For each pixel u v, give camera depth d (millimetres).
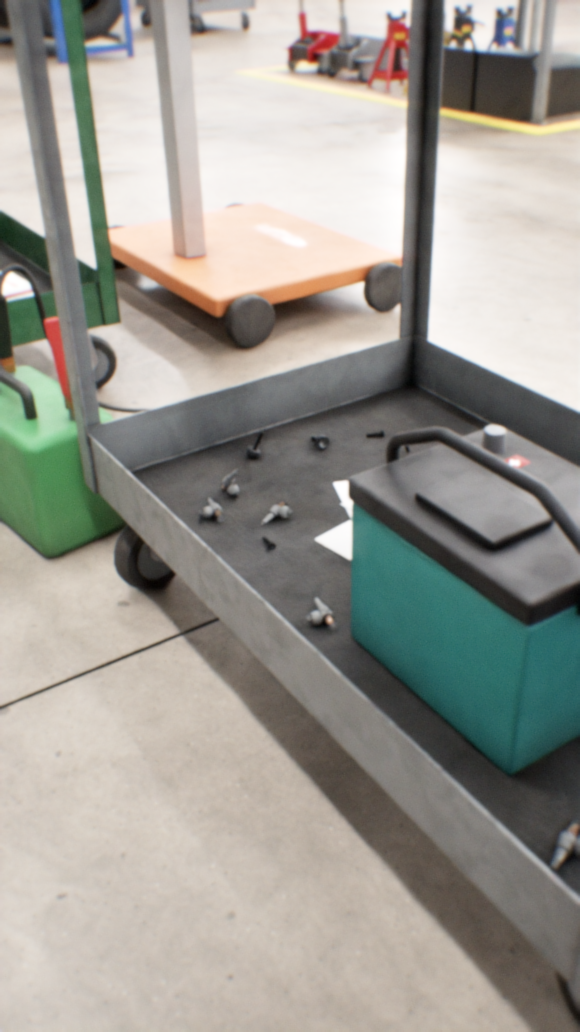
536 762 751
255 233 2129
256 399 1223
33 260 1874
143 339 1881
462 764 751
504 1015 716
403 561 767
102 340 1642
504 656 692
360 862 835
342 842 853
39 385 1292
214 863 838
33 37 898
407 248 1255
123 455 1151
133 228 2189
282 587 955
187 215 1941
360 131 3595
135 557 1131
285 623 794
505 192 2774
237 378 1712
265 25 7082
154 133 3665
